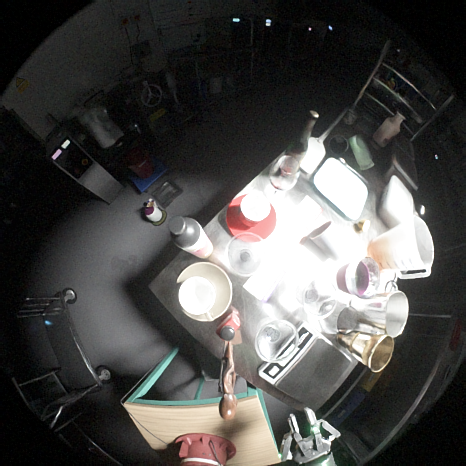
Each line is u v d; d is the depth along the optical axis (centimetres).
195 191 147.3
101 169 112.2
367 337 21.2
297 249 39.0
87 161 93.8
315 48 167.8
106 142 94.7
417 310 67.1
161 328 108.8
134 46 64.7
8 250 121.5
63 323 77.3
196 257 38.7
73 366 64.1
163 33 74.0
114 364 93.3
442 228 90.4
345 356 26.5
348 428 41.3
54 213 144.3
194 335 32.7
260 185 45.2
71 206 146.4
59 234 134.0
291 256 38.5
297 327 31.5
